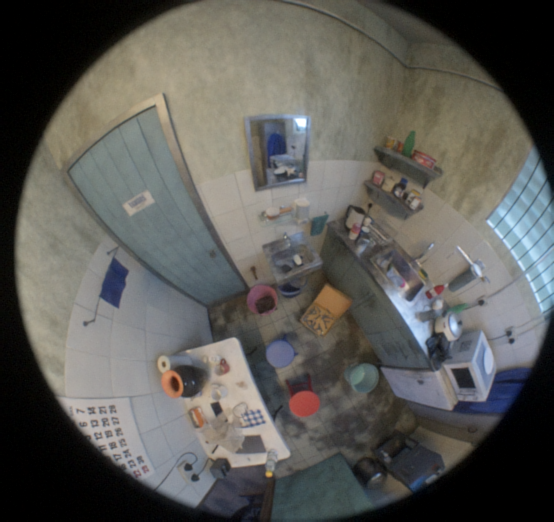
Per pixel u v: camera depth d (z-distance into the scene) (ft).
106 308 0.982
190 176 1.666
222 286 4.356
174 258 2.613
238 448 0.914
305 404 2.206
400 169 2.642
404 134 1.975
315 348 4.274
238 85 0.948
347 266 4.123
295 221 3.605
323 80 1.123
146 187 1.347
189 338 3.077
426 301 2.373
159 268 2.558
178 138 1.178
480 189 0.889
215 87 0.856
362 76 1.035
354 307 4.365
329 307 4.802
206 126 1.253
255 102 1.240
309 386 2.794
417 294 2.530
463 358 0.925
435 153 1.540
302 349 4.274
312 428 2.307
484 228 1.030
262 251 3.973
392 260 3.698
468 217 1.366
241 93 1.062
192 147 1.387
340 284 4.872
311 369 3.788
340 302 4.524
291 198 2.967
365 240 3.210
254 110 1.338
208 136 1.381
